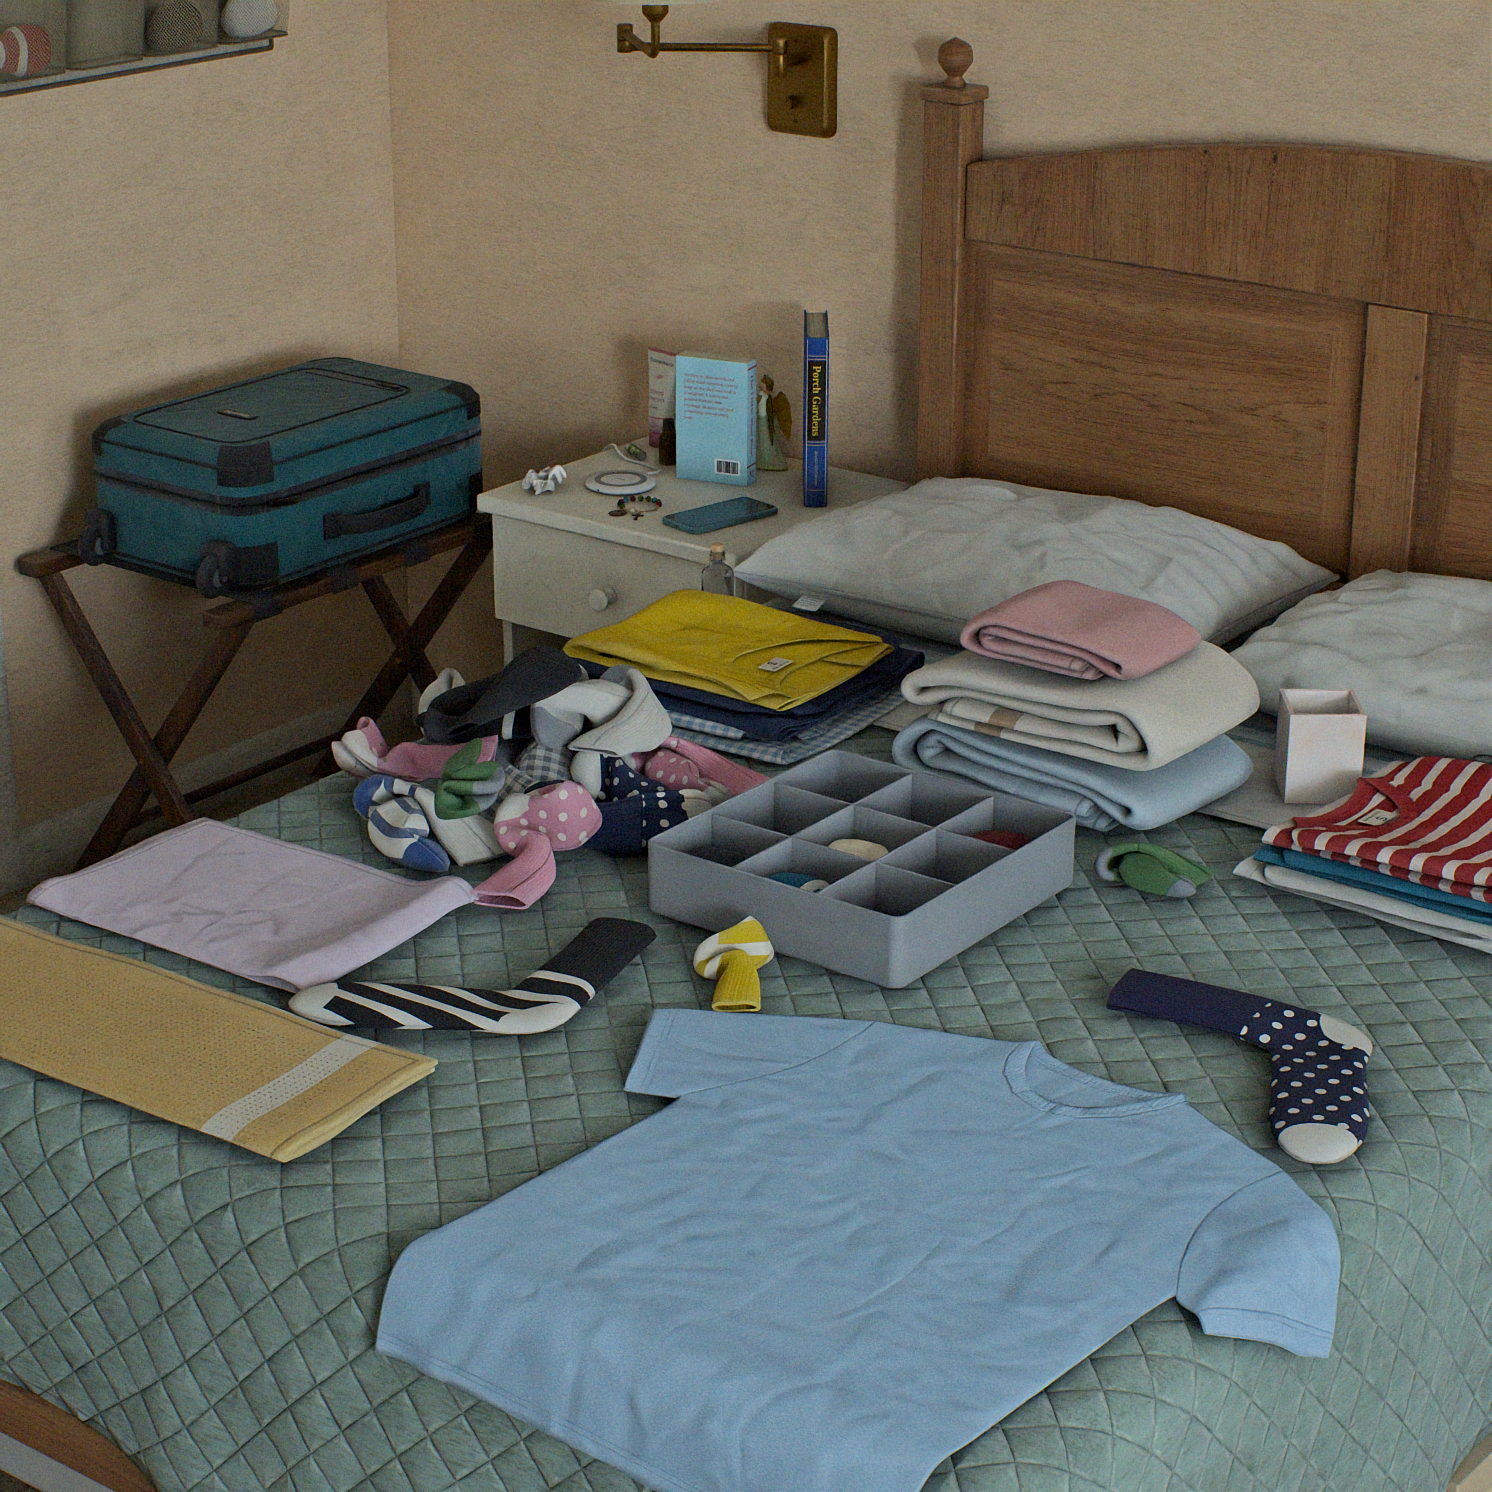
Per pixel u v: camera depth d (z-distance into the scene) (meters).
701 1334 2.326
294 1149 2.590
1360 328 3.844
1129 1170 2.568
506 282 4.755
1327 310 3.862
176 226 4.496
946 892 2.917
